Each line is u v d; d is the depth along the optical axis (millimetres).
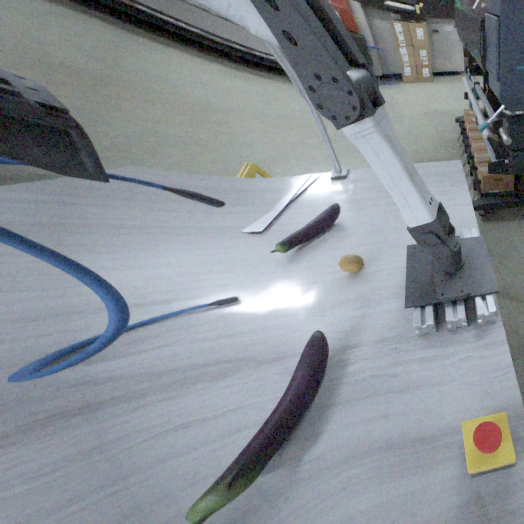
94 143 2508
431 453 423
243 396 483
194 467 436
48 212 806
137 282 662
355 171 1064
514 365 1273
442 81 5159
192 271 683
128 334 579
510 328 1408
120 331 516
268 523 390
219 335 563
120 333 517
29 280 670
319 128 906
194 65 4275
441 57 5252
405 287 601
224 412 471
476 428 383
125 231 773
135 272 682
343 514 382
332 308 612
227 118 3286
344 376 505
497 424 409
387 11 4740
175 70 3975
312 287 652
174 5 4697
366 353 540
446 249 556
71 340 580
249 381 499
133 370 533
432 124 3458
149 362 539
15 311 625
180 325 584
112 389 518
